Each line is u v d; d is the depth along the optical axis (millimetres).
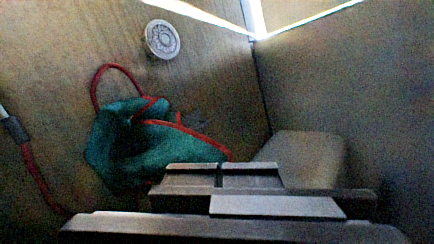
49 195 235
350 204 56
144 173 230
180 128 237
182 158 203
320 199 56
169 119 319
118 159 270
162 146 253
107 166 277
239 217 54
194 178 78
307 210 52
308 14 517
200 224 51
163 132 269
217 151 177
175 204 65
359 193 57
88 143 265
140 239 50
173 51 349
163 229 50
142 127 292
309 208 53
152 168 222
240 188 64
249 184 71
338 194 57
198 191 64
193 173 82
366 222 53
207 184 73
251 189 63
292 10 539
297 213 52
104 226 53
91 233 52
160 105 341
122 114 279
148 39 312
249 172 79
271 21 592
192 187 67
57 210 240
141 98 318
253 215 53
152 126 284
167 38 334
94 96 270
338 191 58
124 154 294
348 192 58
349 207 57
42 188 230
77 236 53
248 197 59
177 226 51
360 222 53
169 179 79
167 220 53
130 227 52
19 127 213
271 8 575
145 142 303
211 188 65
